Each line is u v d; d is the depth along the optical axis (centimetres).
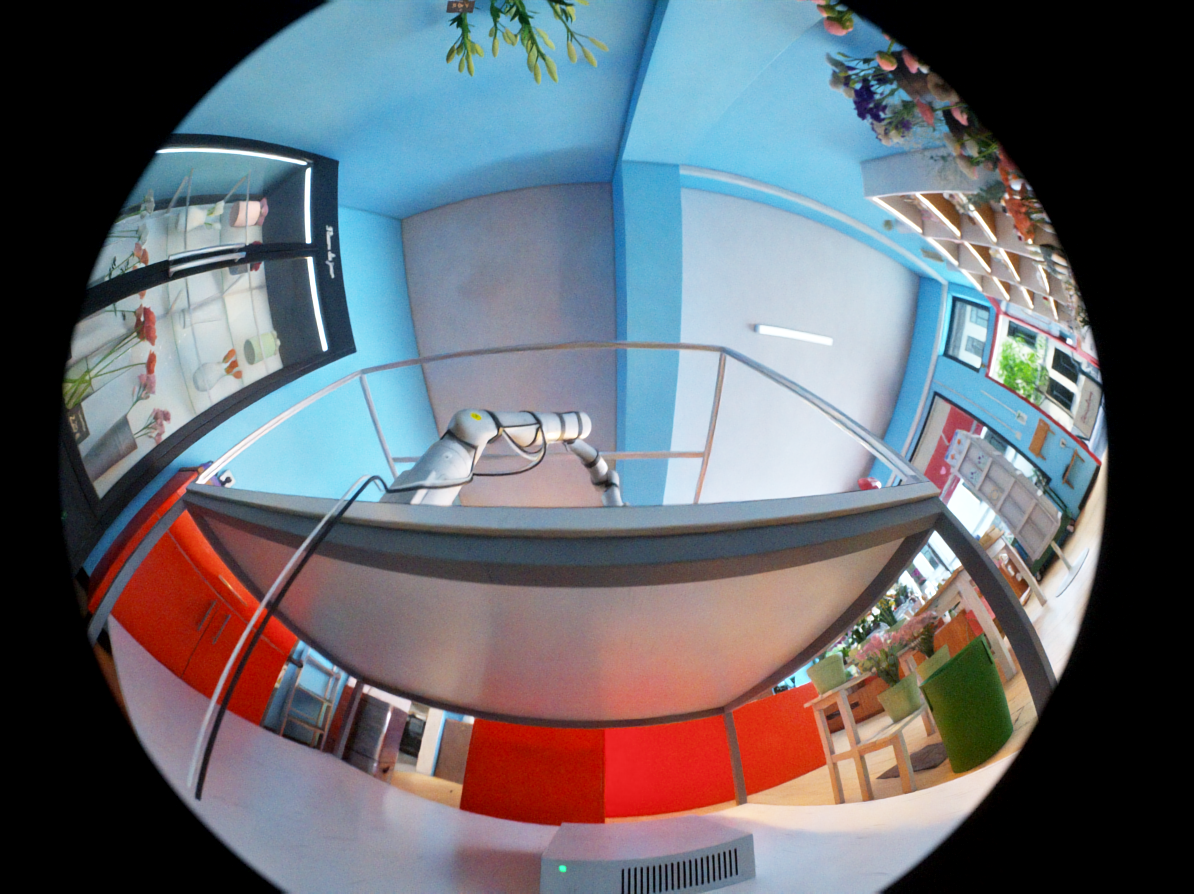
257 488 103.9
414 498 35.5
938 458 265.3
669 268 179.8
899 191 46.1
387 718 90.7
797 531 26.0
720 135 95.0
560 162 155.8
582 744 93.3
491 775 77.1
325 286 97.8
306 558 18.2
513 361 306.1
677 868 12.5
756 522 27.1
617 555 25.8
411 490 35.8
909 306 212.7
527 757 87.0
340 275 106.3
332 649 75.6
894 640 60.0
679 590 33.5
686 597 34.5
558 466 378.6
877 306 228.7
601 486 113.5
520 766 82.7
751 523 27.2
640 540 27.3
